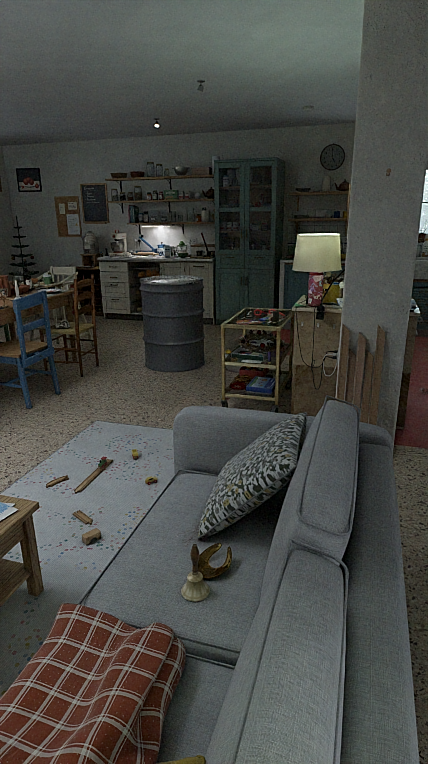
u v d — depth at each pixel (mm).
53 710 1038
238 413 2007
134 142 6876
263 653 741
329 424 1497
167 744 999
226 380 4534
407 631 994
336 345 3418
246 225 6206
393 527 1279
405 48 2430
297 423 1739
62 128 6075
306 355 3506
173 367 4786
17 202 7725
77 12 2603
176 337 4692
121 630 1227
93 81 3955
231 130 6411
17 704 1047
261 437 1767
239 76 3874
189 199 6655
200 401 4037
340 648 779
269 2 2515
